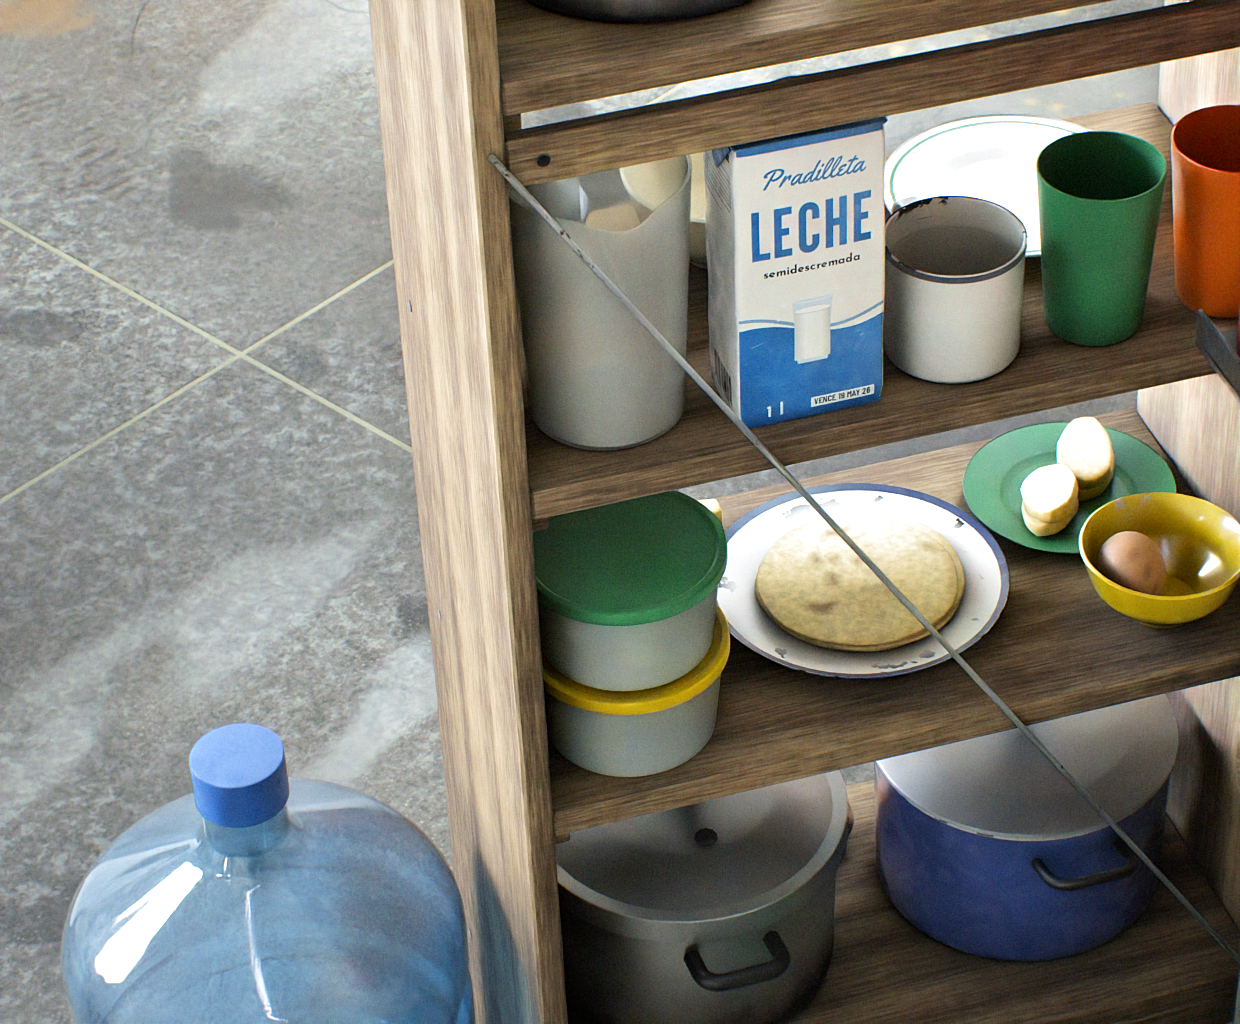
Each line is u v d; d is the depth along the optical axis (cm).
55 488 316.5
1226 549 218.7
